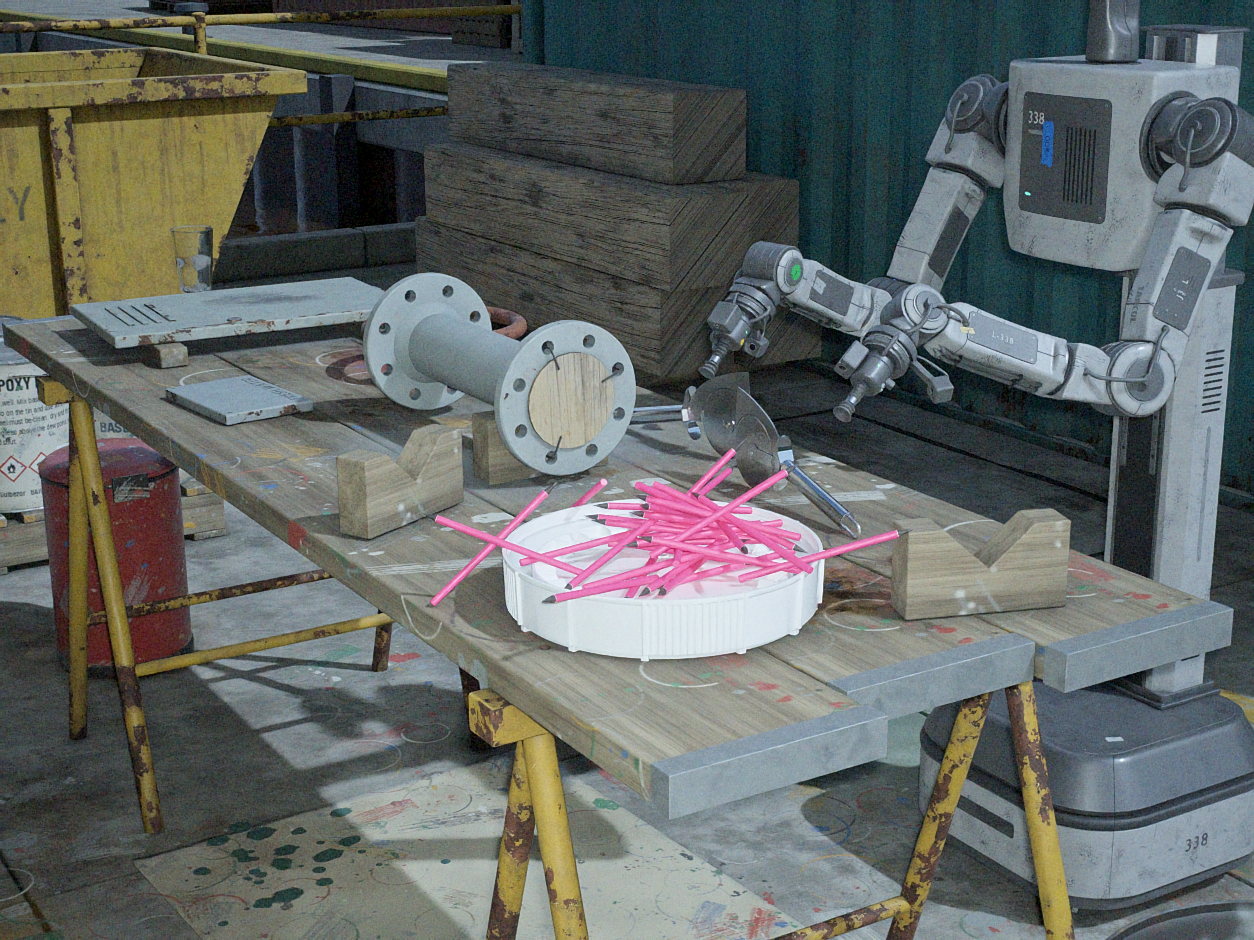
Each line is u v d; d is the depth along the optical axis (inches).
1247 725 112.38
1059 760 107.71
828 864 116.59
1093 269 200.81
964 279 217.46
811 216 239.63
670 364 228.79
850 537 82.99
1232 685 143.08
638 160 236.07
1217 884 113.79
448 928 109.47
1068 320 204.56
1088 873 107.02
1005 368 93.23
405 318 100.82
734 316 98.02
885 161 227.15
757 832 120.74
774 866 116.40
